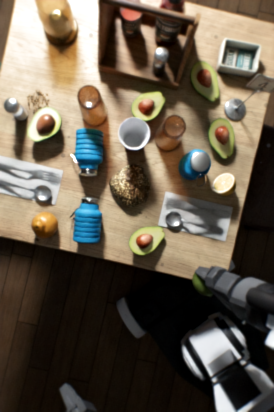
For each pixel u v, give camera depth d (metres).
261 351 1.502
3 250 1.628
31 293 1.635
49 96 0.884
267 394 0.792
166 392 1.662
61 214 0.889
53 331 1.640
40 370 1.641
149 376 1.658
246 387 0.872
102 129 0.890
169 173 0.897
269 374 1.677
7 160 0.881
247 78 0.901
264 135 1.197
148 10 0.700
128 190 0.853
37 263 1.634
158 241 0.874
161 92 0.894
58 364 1.643
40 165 0.884
